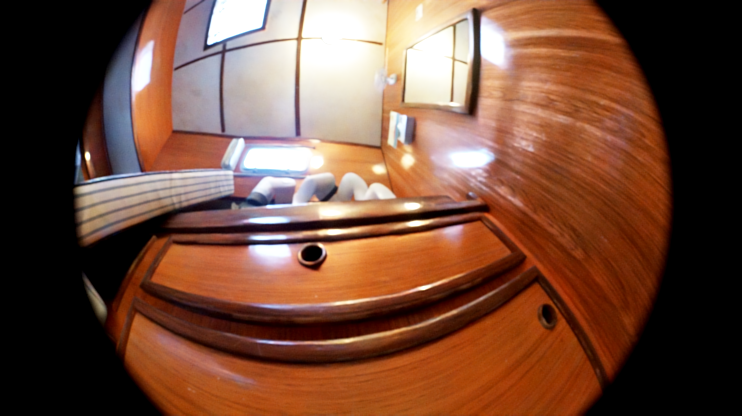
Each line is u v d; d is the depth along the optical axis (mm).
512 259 208
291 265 202
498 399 52
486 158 355
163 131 558
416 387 86
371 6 685
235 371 68
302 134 1092
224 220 253
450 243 255
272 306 141
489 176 353
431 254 235
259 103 897
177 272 132
